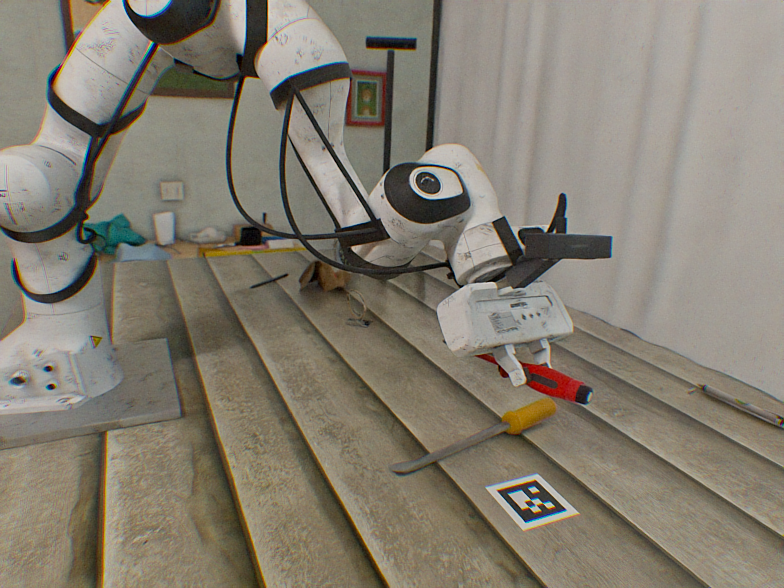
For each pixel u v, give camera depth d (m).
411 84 2.681
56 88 0.734
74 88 0.727
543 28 1.448
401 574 0.569
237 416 0.853
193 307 1.317
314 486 0.699
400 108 2.692
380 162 2.728
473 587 0.556
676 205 1.127
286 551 0.592
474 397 0.945
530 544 0.617
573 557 0.600
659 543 0.625
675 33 1.100
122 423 0.803
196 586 0.542
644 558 0.602
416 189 0.624
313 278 1.527
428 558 0.591
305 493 0.686
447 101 1.899
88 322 0.843
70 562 0.563
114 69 0.728
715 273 1.070
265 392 0.931
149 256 1.889
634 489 0.719
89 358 0.847
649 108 1.171
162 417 0.827
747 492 0.720
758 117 0.967
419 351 1.123
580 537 0.630
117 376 0.904
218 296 1.403
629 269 1.262
